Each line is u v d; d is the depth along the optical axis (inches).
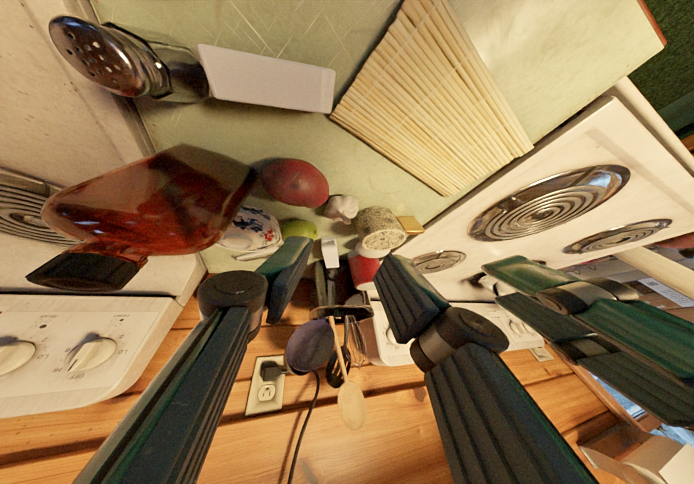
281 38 5.38
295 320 19.60
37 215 9.87
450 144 8.41
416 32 5.26
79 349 10.20
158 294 14.30
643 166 10.23
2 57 5.18
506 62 6.21
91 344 10.08
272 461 11.55
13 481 8.63
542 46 5.93
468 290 28.18
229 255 16.66
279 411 13.88
